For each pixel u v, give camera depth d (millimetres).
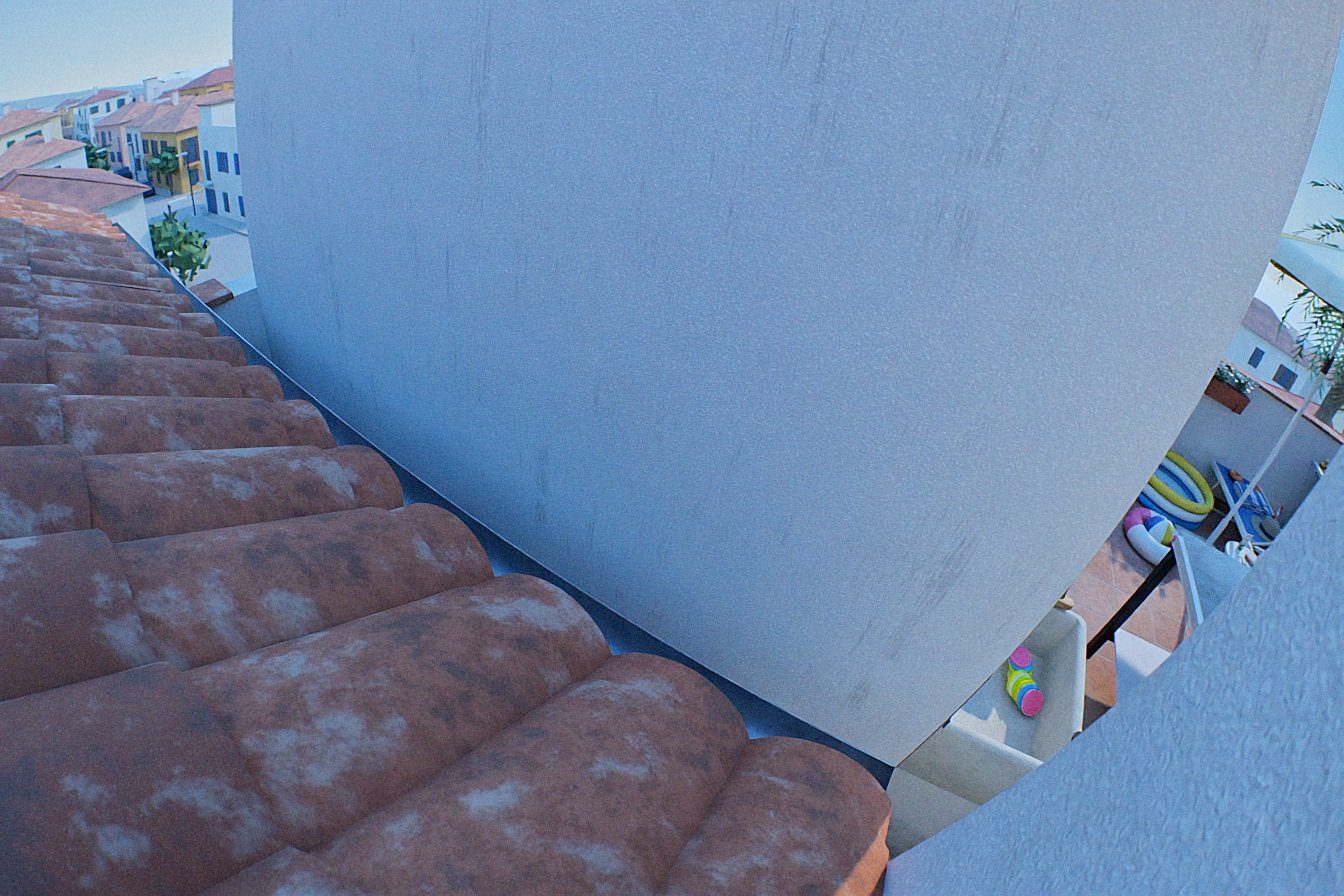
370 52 943
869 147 617
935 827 1331
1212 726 175
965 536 786
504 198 946
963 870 331
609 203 844
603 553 1267
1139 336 538
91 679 282
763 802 509
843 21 553
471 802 380
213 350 1035
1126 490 620
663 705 597
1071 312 576
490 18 778
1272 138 346
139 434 610
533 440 1211
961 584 825
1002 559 767
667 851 433
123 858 178
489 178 942
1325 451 2857
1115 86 431
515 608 665
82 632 292
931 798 1279
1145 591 1940
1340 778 86
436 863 308
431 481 1560
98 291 970
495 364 1164
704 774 541
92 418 551
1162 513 3224
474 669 539
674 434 994
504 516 1423
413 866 299
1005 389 664
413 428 1480
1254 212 396
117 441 573
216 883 219
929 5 495
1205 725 181
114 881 164
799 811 495
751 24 608
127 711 255
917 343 702
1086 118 467
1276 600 168
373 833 322
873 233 667
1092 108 458
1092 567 2779
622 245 869
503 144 891
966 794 1176
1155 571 1902
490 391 1215
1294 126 322
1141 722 237
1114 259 520
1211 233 438
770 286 776
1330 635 124
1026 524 724
